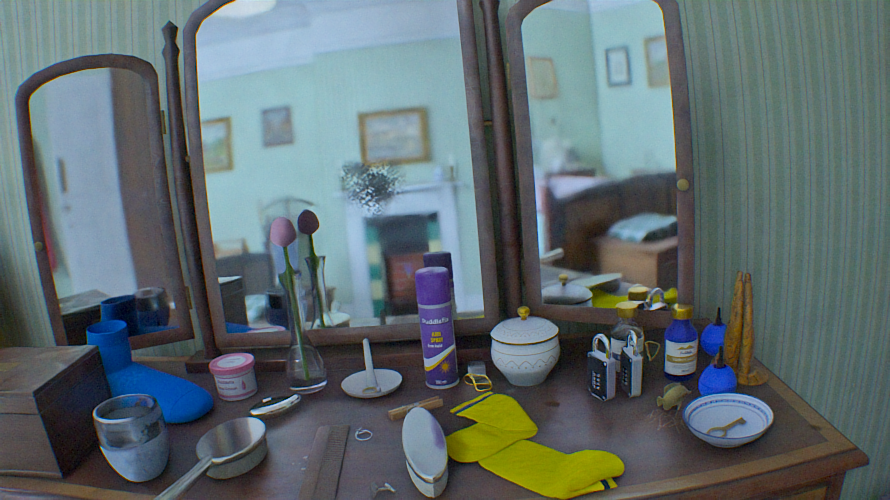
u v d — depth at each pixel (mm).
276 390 814
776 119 892
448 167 825
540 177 804
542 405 701
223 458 567
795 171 909
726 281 957
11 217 985
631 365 674
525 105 789
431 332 766
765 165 911
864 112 877
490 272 840
